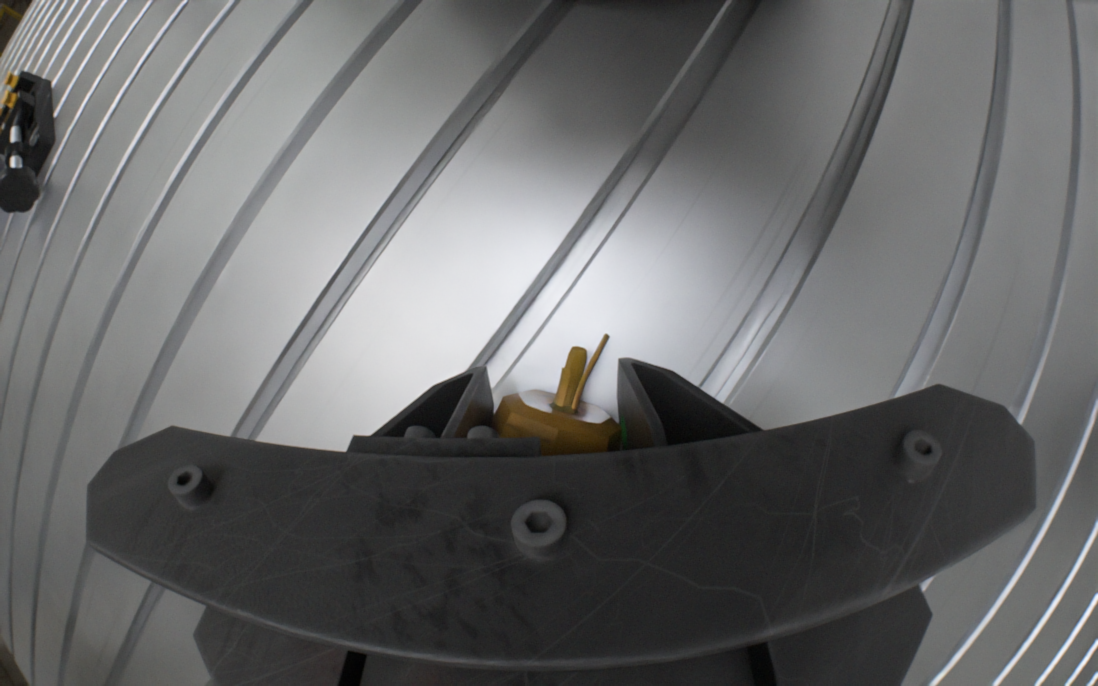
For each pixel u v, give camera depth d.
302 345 0.150
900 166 0.109
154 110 0.196
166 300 0.162
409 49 0.159
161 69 0.202
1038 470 0.068
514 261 0.131
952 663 0.055
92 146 0.211
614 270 0.124
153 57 0.209
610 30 0.142
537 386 0.122
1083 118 0.085
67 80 0.249
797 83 0.123
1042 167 0.091
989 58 0.105
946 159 0.105
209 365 0.149
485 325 0.129
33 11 0.372
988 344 0.088
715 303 0.116
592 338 0.121
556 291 0.139
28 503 0.169
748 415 0.106
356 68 0.170
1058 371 0.074
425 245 0.139
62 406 0.171
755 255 0.116
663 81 0.134
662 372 0.091
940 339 0.095
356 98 0.159
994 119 0.106
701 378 0.112
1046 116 0.092
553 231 0.131
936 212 0.103
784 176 0.119
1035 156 0.093
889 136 0.112
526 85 0.144
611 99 0.136
